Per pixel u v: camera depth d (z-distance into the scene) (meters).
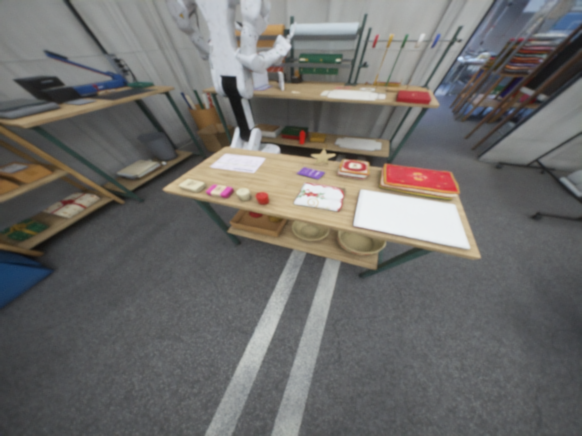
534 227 1.409
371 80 1.748
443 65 1.517
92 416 0.734
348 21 1.453
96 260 1.243
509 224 1.434
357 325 0.952
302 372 0.822
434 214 0.537
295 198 0.612
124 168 1.797
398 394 0.770
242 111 1.299
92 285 1.119
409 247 1.291
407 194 0.621
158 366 0.843
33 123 0.936
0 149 1.224
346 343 0.897
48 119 0.976
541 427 0.702
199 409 0.745
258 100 2.263
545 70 1.771
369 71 1.692
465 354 0.862
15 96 1.207
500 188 1.760
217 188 0.619
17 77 1.188
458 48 1.410
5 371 0.836
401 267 1.183
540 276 1.130
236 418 0.726
